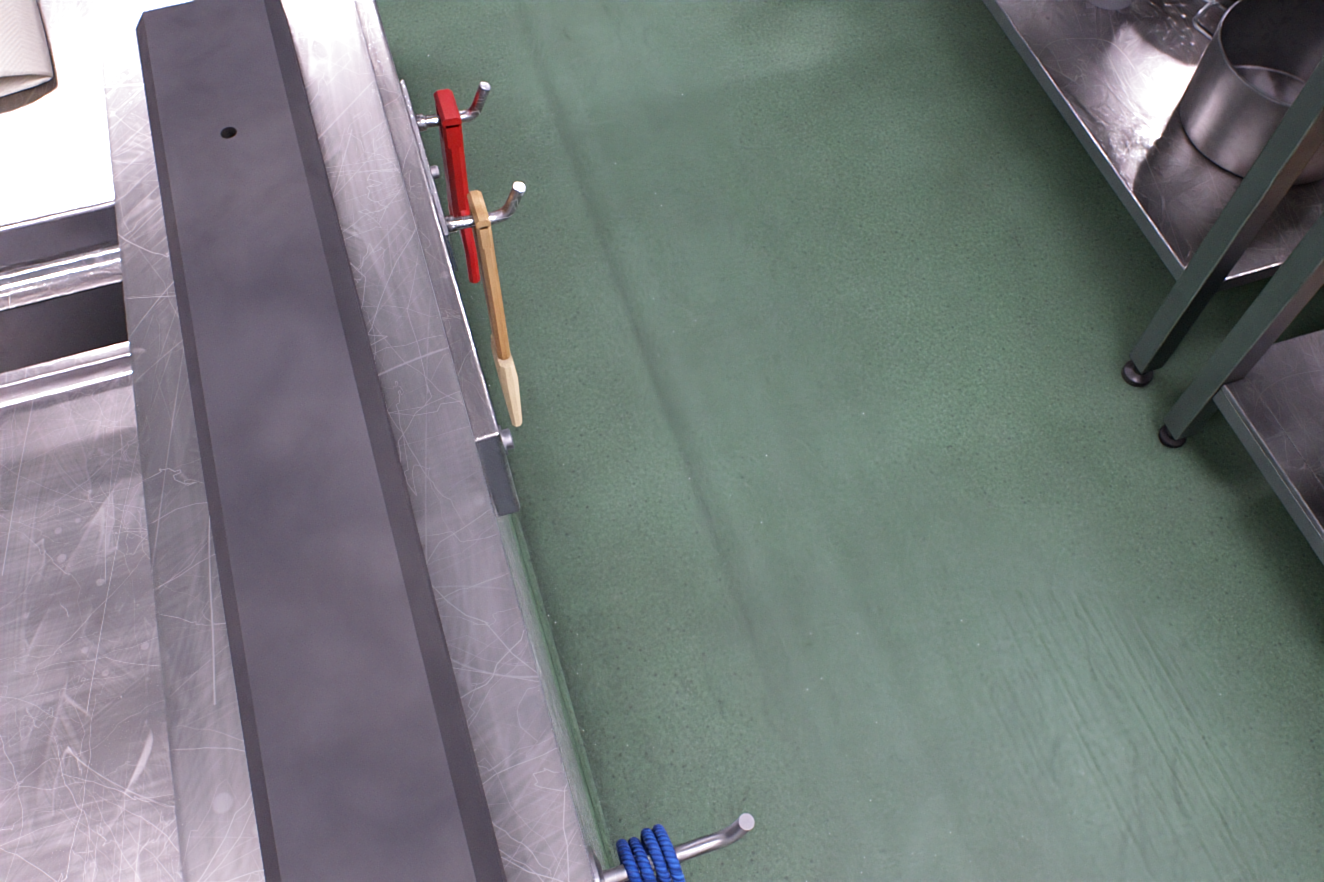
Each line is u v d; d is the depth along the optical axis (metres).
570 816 0.311
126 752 0.657
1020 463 1.724
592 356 1.827
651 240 1.947
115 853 0.629
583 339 1.843
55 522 0.732
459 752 0.306
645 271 1.913
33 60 0.873
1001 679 1.554
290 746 0.303
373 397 0.365
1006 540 1.659
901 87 2.131
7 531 0.729
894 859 1.436
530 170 2.030
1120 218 1.967
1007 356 1.823
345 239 0.415
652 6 2.249
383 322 0.396
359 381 0.364
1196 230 1.633
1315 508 1.462
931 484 1.706
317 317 0.375
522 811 0.312
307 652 0.317
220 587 0.334
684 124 2.086
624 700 1.541
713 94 2.124
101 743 0.660
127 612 0.701
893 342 1.838
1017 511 1.683
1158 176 1.685
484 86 0.628
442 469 0.366
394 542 0.334
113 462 0.755
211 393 0.360
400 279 0.405
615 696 1.544
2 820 0.638
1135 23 1.853
